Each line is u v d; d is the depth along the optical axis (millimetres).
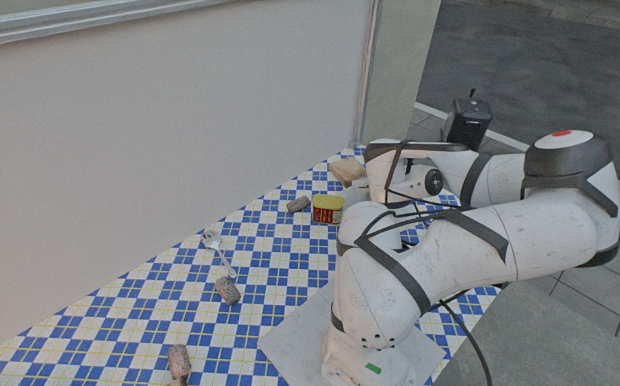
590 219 403
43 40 546
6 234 659
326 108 1154
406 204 824
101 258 840
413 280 435
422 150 714
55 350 762
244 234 1025
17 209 650
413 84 1674
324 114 1164
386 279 442
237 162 994
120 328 800
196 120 822
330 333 678
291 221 1066
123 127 708
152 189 838
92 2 565
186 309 837
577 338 1571
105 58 620
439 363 738
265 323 809
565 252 399
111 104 668
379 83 1447
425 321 812
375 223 520
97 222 781
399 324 422
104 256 843
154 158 797
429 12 1436
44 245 723
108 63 627
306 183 1209
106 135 693
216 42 753
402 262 447
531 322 1631
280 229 1040
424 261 442
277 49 880
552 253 401
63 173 673
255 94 907
